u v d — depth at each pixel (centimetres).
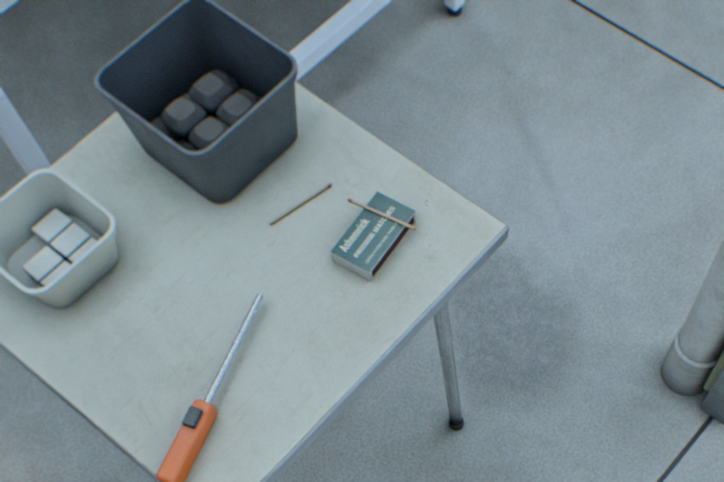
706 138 197.6
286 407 107.9
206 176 111.9
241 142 111.5
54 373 110.2
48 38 211.6
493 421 174.5
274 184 119.6
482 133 199.5
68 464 173.2
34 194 113.6
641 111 200.7
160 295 113.9
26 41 211.4
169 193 119.4
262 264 115.2
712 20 209.4
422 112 202.0
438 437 173.6
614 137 198.3
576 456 171.5
